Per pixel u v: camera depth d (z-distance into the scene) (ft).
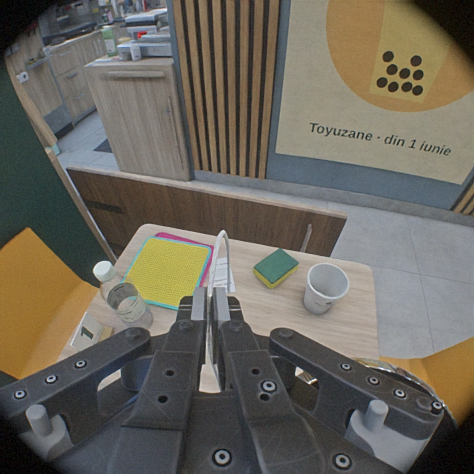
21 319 2.411
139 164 6.990
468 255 5.277
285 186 6.504
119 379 0.299
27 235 2.374
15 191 2.291
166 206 2.952
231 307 0.406
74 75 8.813
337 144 5.334
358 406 0.224
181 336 0.295
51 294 2.731
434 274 4.982
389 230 5.799
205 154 6.328
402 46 3.689
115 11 11.472
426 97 4.154
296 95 4.809
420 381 0.793
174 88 5.172
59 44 7.875
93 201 3.297
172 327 0.312
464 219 5.760
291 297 2.088
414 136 4.740
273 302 2.060
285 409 0.182
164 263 2.285
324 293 2.070
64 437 0.179
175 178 7.054
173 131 5.898
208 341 0.459
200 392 0.223
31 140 2.343
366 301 2.050
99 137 8.888
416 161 5.101
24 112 2.186
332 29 3.823
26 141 2.291
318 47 4.089
